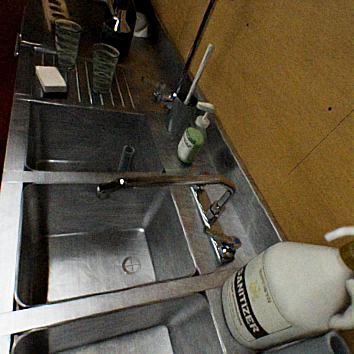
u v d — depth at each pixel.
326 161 0.541
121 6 0.624
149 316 0.603
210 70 0.933
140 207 0.806
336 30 0.523
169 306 0.580
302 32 0.594
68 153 0.956
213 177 0.535
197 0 1.016
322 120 0.550
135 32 1.367
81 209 0.725
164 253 0.761
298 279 0.408
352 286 0.374
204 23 0.774
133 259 0.824
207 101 0.938
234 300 0.522
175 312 0.653
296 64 0.608
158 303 0.526
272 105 0.673
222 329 0.532
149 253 0.857
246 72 0.762
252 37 0.740
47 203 0.663
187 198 0.733
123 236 0.864
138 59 1.181
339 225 0.517
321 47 0.552
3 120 1.842
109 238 0.841
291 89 0.620
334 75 0.527
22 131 0.679
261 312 0.449
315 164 0.564
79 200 0.691
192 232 0.663
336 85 0.523
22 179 0.590
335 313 0.396
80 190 0.661
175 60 1.137
